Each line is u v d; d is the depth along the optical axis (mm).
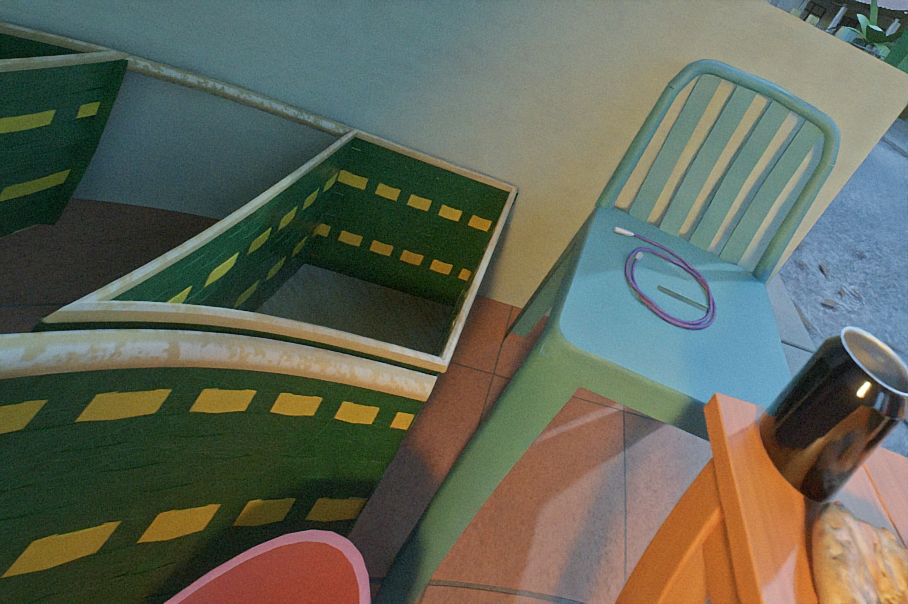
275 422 606
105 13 903
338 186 980
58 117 862
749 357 755
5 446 570
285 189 754
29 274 902
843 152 1102
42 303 871
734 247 992
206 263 658
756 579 307
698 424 636
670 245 943
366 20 926
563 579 792
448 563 751
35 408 561
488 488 668
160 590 660
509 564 776
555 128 1034
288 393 594
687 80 918
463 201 1010
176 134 986
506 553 783
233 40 925
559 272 1048
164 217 1027
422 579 694
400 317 1025
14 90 804
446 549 686
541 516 836
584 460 943
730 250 992
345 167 965
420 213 1014
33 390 554
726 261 990
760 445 385
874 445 342
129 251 955
